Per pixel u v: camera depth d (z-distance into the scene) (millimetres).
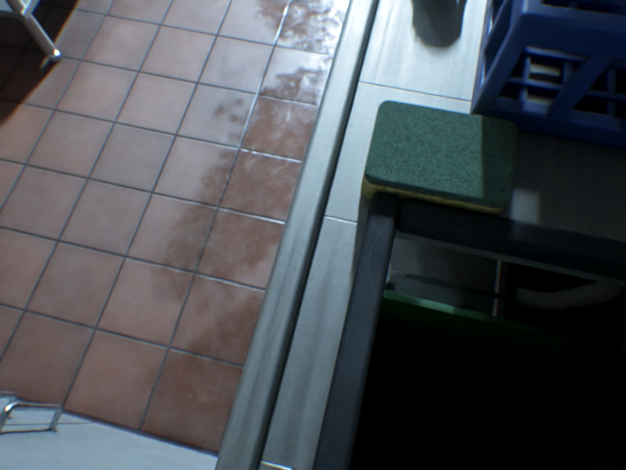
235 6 1587
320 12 1566
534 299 881
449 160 302
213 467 835
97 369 1151
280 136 1388
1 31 1574
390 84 366
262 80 1468
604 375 609
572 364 670
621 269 286
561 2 378
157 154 1377
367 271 286
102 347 1171
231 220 1291
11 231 1298
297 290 293
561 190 327
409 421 1084
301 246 302
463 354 805
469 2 395
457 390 1106
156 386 1132
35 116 1441
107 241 1278
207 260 1249
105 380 1141
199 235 1277
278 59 1497
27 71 1507
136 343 1172
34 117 1439
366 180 309
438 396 1102
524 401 813
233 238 1270
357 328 274
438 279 875
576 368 666
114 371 1148
